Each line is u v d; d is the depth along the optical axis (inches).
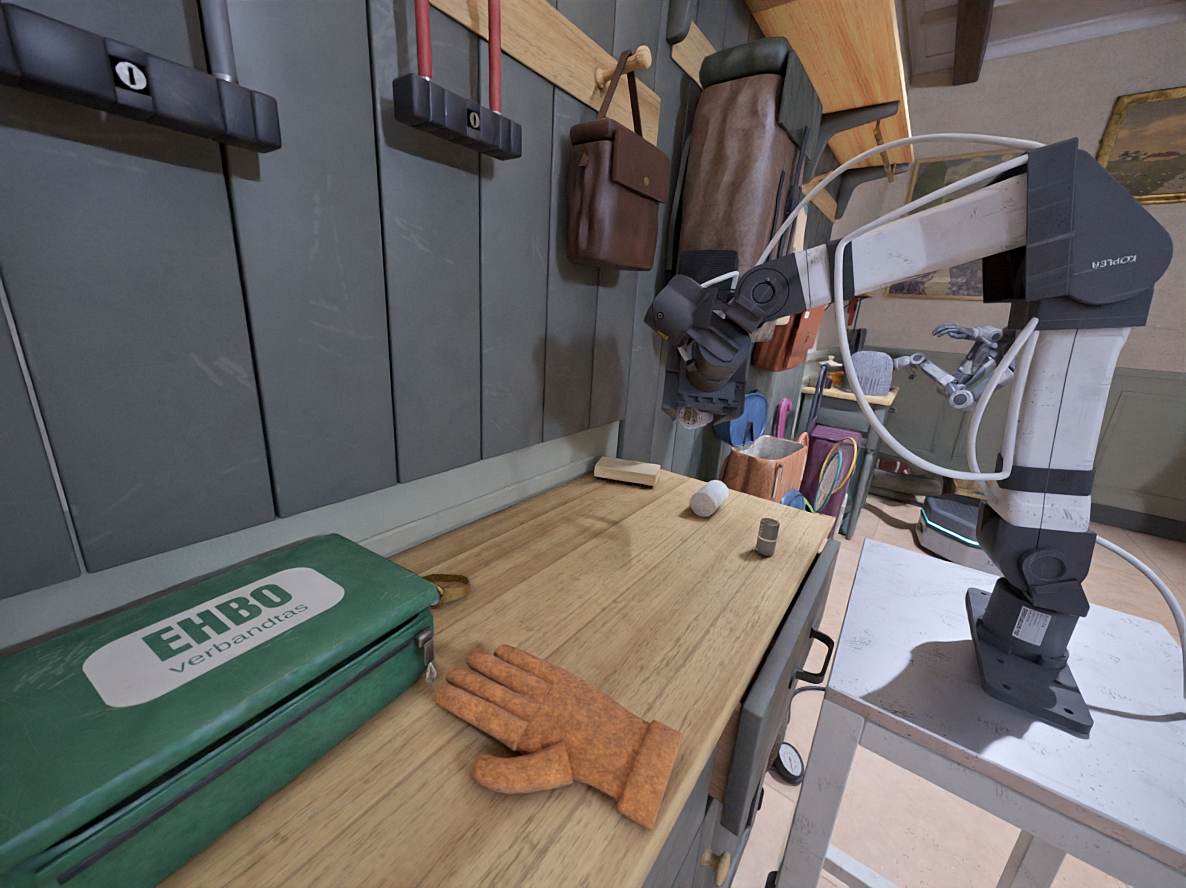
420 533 24.00
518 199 23.85
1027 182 13.98
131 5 12.21
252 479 16.81
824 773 16.97
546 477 31.63
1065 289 14.32
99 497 13.71
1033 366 15.87
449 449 23.77
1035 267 14.43
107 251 12.77
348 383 18.85
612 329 33.39
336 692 12.63
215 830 10.72
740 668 17.17
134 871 9.50
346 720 13.10
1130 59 98.42
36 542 12.91
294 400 17.36
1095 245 13.85
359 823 11.40
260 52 14.45
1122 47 98.75
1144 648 19.41
